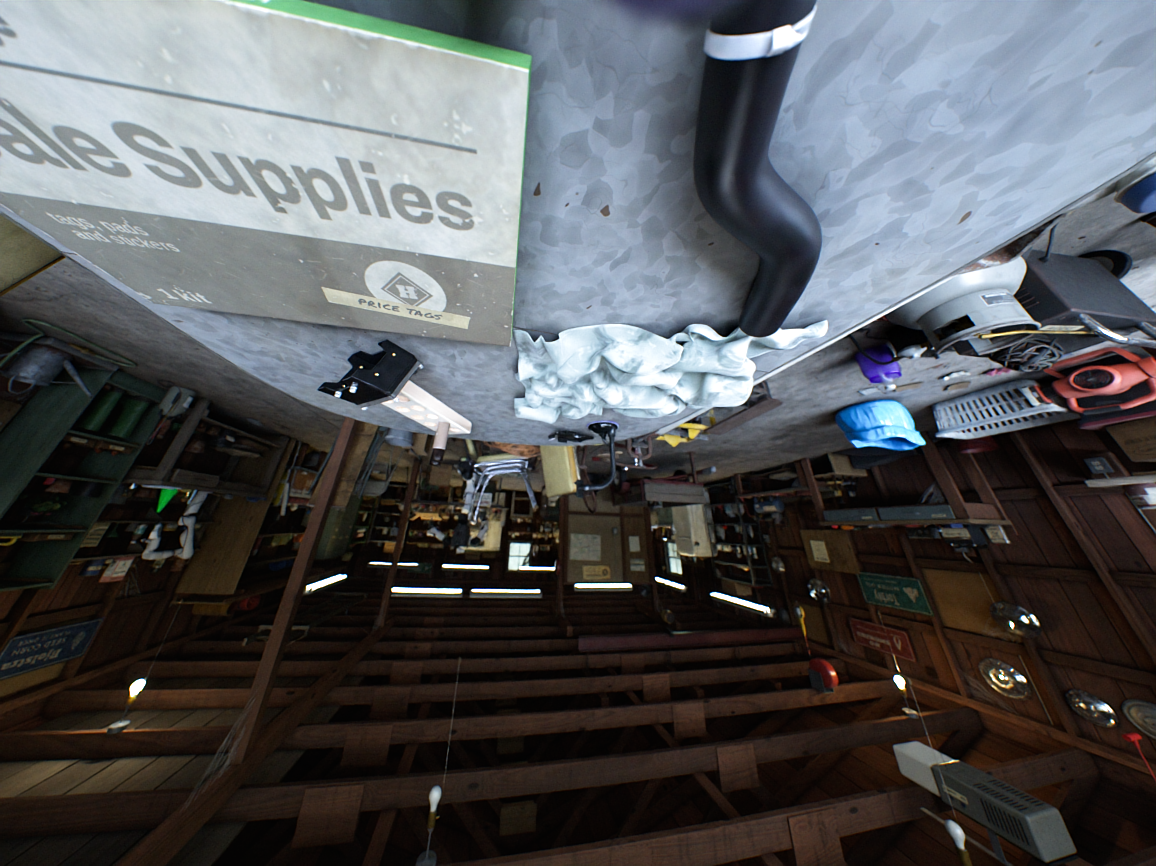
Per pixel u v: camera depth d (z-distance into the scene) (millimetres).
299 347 467
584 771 1956
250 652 3491
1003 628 2539
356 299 316
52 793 1629
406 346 454
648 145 202
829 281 304
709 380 442
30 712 2203
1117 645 2079
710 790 1925
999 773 1923
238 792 1612
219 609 3375
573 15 150
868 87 168
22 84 157
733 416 2105
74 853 1361
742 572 5508
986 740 2507
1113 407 1486
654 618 5307
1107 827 1823
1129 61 151
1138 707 1960
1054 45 148
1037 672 2387
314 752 2877
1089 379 1535
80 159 193
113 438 2445
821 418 2642
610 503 6002
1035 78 160
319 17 138
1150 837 1726
